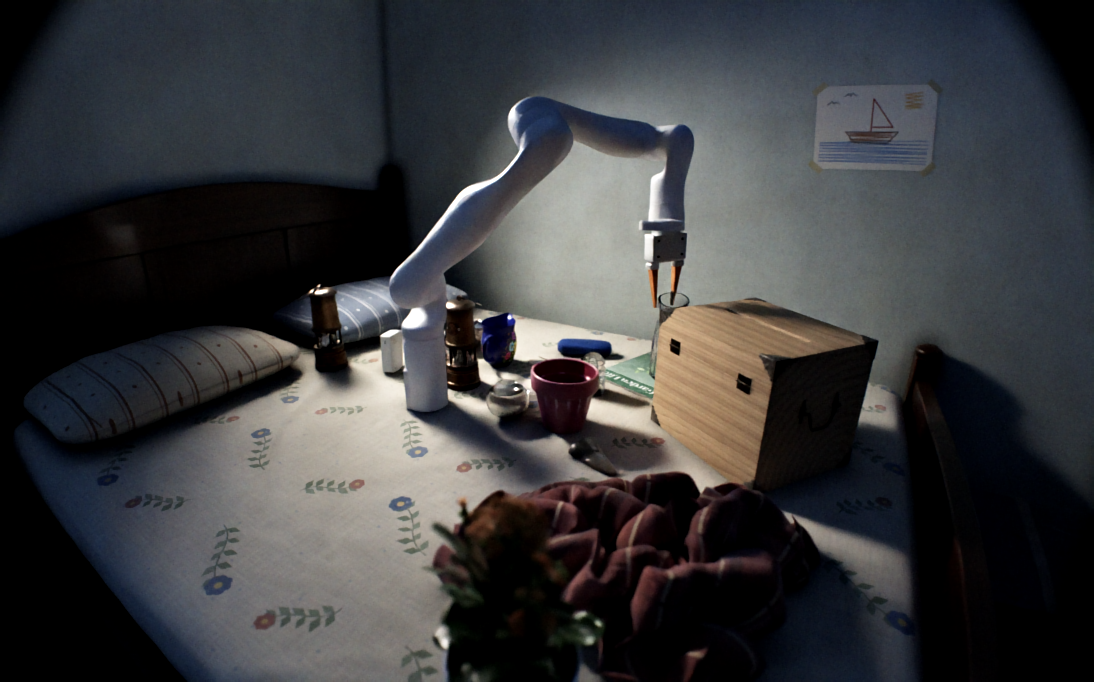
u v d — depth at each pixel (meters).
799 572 0.681
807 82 1.288
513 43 1.685
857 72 1.220
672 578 0.576
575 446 0.997
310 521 0.834
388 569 0.735
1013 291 1.170
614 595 0.592
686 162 1.032
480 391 1.279
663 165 1.554
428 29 1.837
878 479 0.920
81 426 0.926
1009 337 1.201
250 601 0.670
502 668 0.396
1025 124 1.053
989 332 1.225
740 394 0.875
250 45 1.524
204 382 1.137
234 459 0.988
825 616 0.637
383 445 1.053
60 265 1.161
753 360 0.837
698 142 1.481
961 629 0.555
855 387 0.900
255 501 0.875
